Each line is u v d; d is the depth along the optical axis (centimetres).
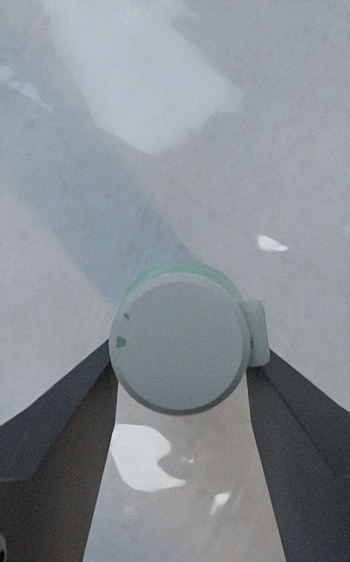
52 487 7.9
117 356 8.4
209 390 8.3
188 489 18.1
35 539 7.2
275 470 10.0
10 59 18.7
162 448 18.2
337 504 7.0
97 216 18.4
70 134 18.5
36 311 18.4
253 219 18.3
